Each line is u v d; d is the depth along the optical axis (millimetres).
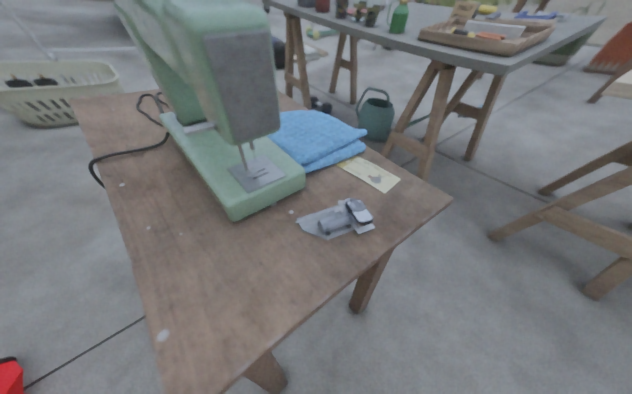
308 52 3229
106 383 866
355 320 989
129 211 445
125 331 964
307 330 959
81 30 3455
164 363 290
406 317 1004
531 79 2763
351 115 2250
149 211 446
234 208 396
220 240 404
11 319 1010
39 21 3496
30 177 1536
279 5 1693
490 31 1120
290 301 336
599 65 2761
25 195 1438
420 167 1415
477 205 1461
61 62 2044
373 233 421
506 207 1454
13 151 1694
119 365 895
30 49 2857
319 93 2578
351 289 1076
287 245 399
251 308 329
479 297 1076
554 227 1359
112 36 3428
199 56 250
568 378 911
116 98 741
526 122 2142
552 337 991
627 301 1107
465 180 1619
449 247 1248
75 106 693
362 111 1878
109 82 1879
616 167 1713
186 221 431
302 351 912
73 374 887
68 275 1119
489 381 883
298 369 876
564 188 1573
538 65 3030
